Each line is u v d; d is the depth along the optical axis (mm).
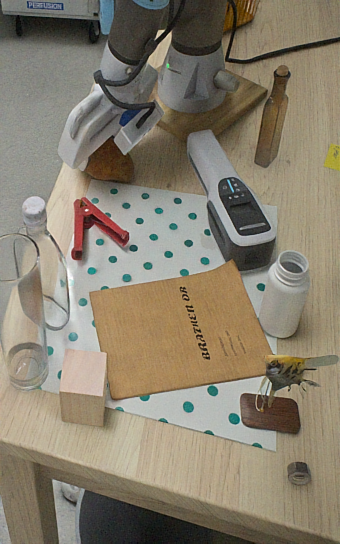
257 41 1155
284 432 608
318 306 711
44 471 728
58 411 650
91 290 761
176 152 942
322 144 919
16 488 738
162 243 806
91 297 747
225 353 672
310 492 565
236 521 572
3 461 706
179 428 622
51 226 853
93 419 625
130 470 597
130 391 651
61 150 808
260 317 694
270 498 565
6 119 2498
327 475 574
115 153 875
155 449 609
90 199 882
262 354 666
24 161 2286
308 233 794
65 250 817
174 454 603
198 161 836
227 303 718
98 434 627
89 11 2702
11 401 664
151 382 656
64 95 2582
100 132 815
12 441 631
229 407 631
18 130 2434
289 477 565
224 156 820
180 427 623
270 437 604
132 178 909
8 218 2070
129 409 641
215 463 593
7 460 700
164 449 608
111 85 765
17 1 2799
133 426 629
